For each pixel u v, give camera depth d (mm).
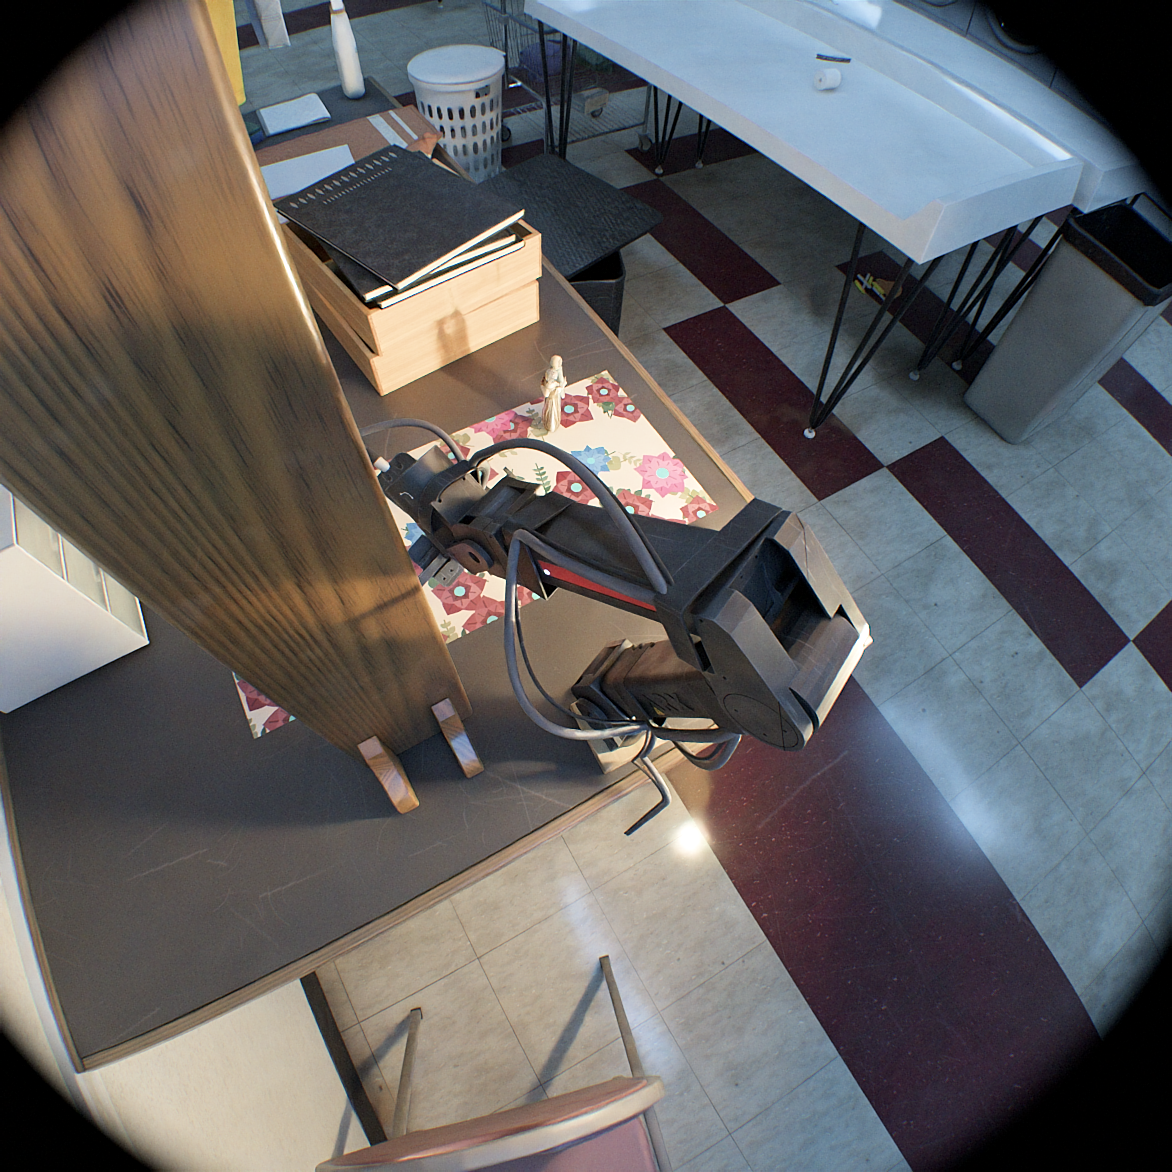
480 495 538
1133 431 2166
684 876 1466
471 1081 1258
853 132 1534
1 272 155
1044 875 1445
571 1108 602
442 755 701
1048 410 1921
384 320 848
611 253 1994
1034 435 2134
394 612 434
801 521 341
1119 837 1479
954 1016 1302
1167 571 1871
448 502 525
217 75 148
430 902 629
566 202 2076
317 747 703
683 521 850
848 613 359
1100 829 1492
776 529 337
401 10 4004
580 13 1910
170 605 310
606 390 962
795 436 2103
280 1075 973
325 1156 937
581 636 770
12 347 174
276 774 688
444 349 959
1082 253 1543
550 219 2027
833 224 2708
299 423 262
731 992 1345
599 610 787
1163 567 1878
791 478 2019
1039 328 1798
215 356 217
